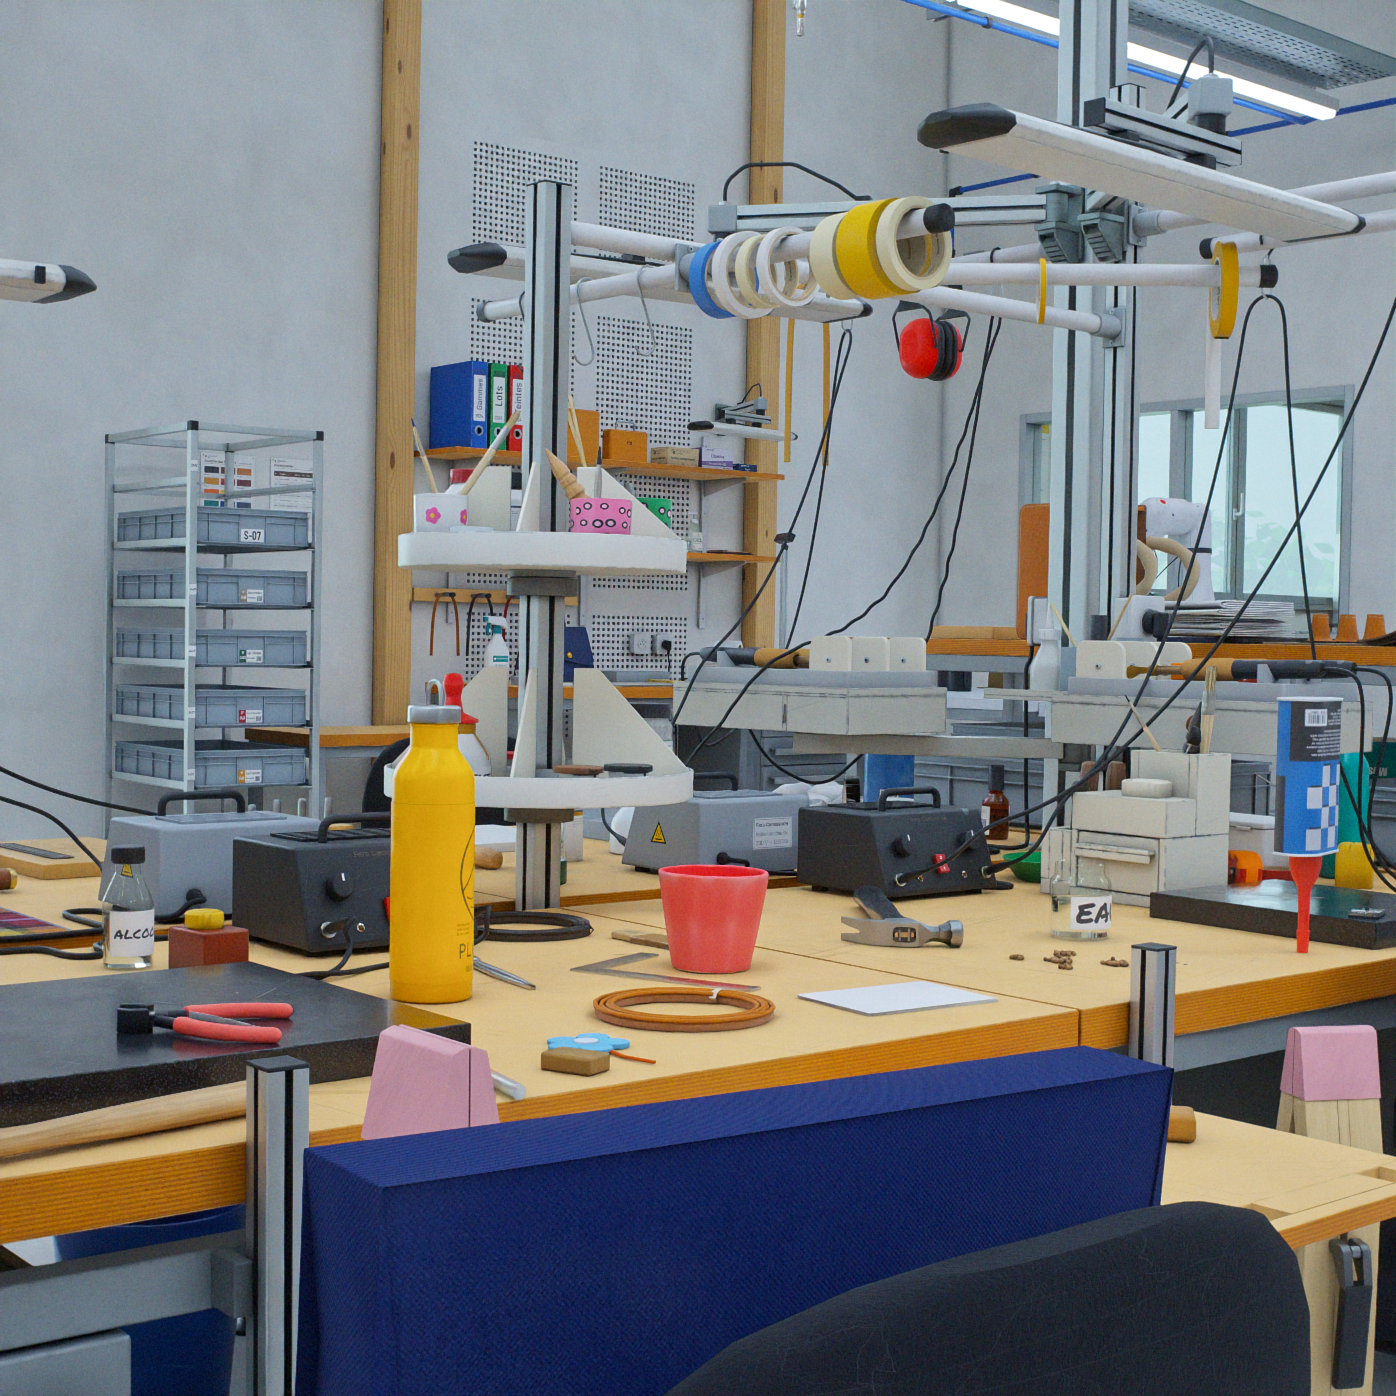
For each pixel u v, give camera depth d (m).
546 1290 0.639
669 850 2.728
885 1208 0.733
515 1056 1.558
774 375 8.595
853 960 2.056
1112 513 3.113
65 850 2.738
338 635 7.417
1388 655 2.959
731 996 1.787
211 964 1.860
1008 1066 0.825
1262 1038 2.004
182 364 6.982
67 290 2.300
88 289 2.326
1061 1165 0.797
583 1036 1.617
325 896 2.018
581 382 8.071
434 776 1.760
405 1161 0.628
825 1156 0.714
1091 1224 0.644
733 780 2.849
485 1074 1.108
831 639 2.976
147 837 2.219
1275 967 2.051
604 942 2.146
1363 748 2.577
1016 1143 0.780
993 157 2.252
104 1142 1.269
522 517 2.281
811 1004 1.804
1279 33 6.767
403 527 7.465
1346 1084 1.822
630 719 2.425
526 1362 0.635
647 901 2.485
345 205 7.362
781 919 2.347
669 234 8.325
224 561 6.969
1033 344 8.957
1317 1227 1.312
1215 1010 1.927
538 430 2.400
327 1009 1.575
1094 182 2.363
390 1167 0.620
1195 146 2.434
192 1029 1.447
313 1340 0.641
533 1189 0.634
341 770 7.446
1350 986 2.075
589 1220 0.649
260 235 7.151
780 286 2.466
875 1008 1.771
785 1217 0.702
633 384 8.237
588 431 7.800
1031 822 3.536
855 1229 0.723
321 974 1.866
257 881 2.072
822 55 8.828
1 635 6.613
